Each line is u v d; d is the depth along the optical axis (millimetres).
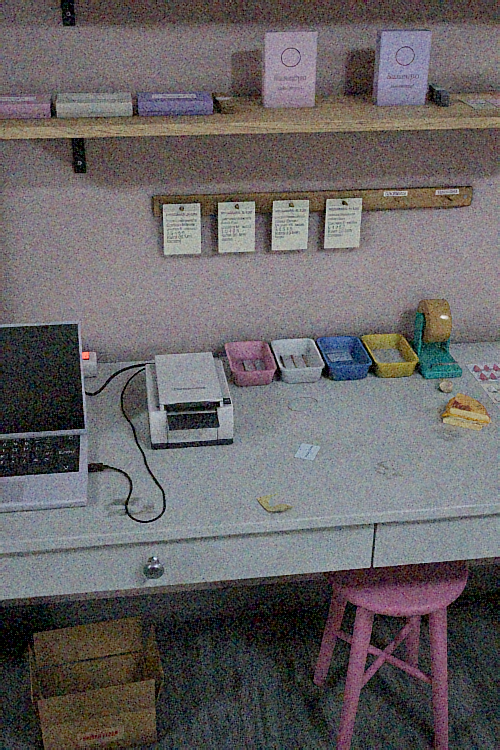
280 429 1765
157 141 1808
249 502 1557
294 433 1752
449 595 1820
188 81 1764
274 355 1995
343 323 2053
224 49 1747
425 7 1764
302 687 2197
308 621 2393
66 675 2116
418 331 1984
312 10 1737
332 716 2122
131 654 2136
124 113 1621
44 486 1561
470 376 1963
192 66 1753
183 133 1590
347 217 1909
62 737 1973
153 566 1511
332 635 2102
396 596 1815
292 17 1737
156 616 2367
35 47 1697
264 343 2005
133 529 1488
